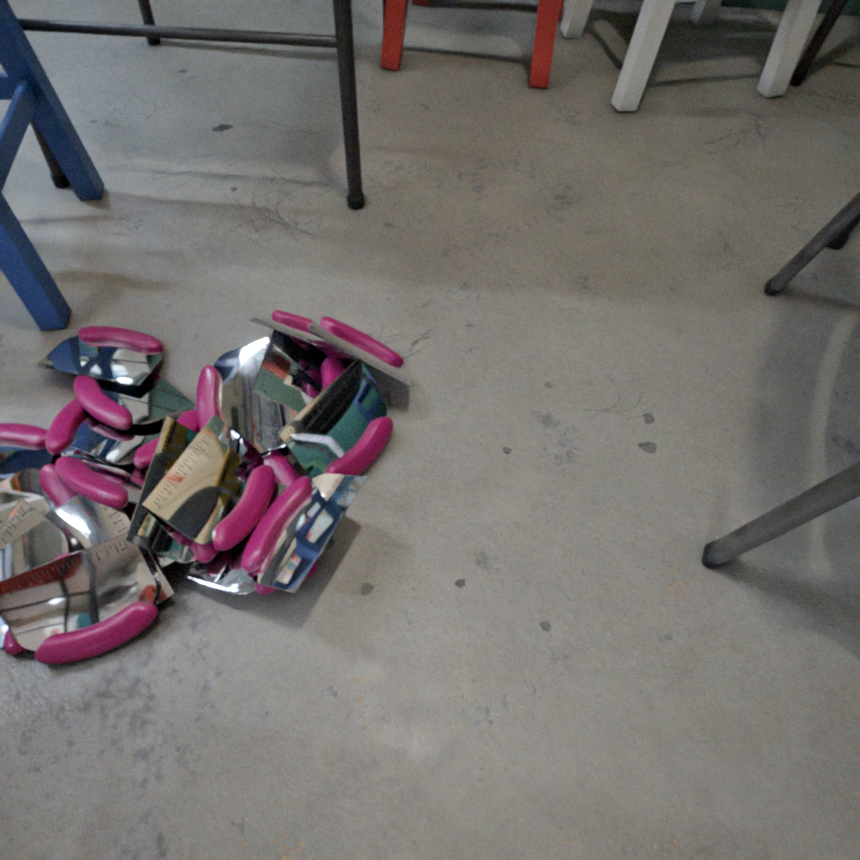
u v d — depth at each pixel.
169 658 0.678
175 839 0.588
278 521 0.705
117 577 0.664
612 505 0.776
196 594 0.717
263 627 0.696
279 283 0.992
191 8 1.507
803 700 0.652
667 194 1.110
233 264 1.016
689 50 1.388
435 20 1.469
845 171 1.145
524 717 0.644
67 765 0.622
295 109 1.264
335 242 1.044
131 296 0.978
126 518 0.698
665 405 0.859
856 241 1.041
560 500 0.780
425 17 1.477
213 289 0.985
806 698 0.653
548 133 1.215
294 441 0.738
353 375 0.786
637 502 0.778
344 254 1.028
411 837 0.588
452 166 1.158
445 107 1.266
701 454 0.816
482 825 0.593
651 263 1.014
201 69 1.351
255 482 0.737
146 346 0.890
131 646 0.685
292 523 0.697
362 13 1.489
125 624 0.667
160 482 0.674
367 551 0.744
